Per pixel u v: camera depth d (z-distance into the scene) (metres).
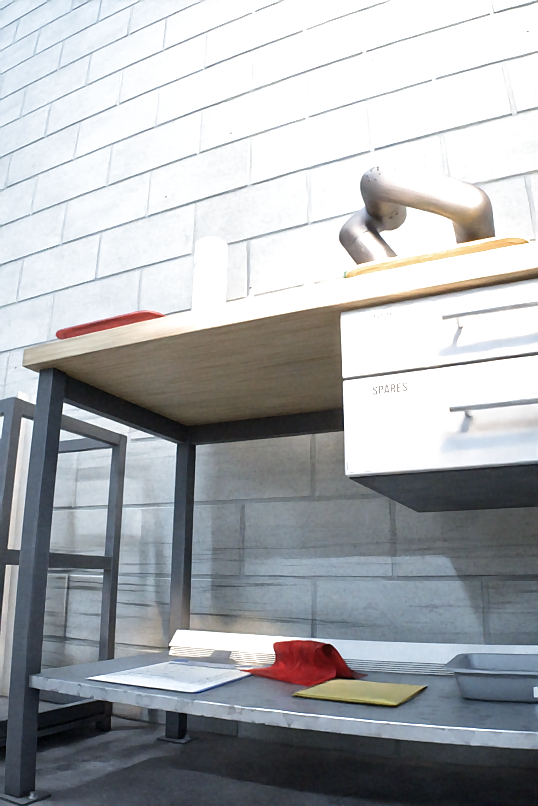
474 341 0.797
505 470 0.774
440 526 1.358
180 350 1.077
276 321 0.950
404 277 0.845
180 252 1.933
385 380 0.841
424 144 1.627
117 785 1.070
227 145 1.971
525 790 1.024
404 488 0.935
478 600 1.280
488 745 0.681
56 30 2.700
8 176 2.521
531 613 1.225
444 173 1.579
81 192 2.251
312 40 1.920
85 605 1.751
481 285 0.816
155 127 2.164
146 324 1.044
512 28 1.591
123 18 2.463
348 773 1.169
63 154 2.374
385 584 1.381
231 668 1.166
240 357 1.108
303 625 1.443
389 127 1.693
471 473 0.798
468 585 1.298
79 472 1.891
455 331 0.812
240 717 0.830
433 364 0.815
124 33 2.425
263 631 1.485
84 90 2.436
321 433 1.550
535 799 0.974
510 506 1.169
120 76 2.346
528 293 0.779
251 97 1.976
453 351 0.806
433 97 1.652
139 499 1.758
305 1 1.990
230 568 1.569
